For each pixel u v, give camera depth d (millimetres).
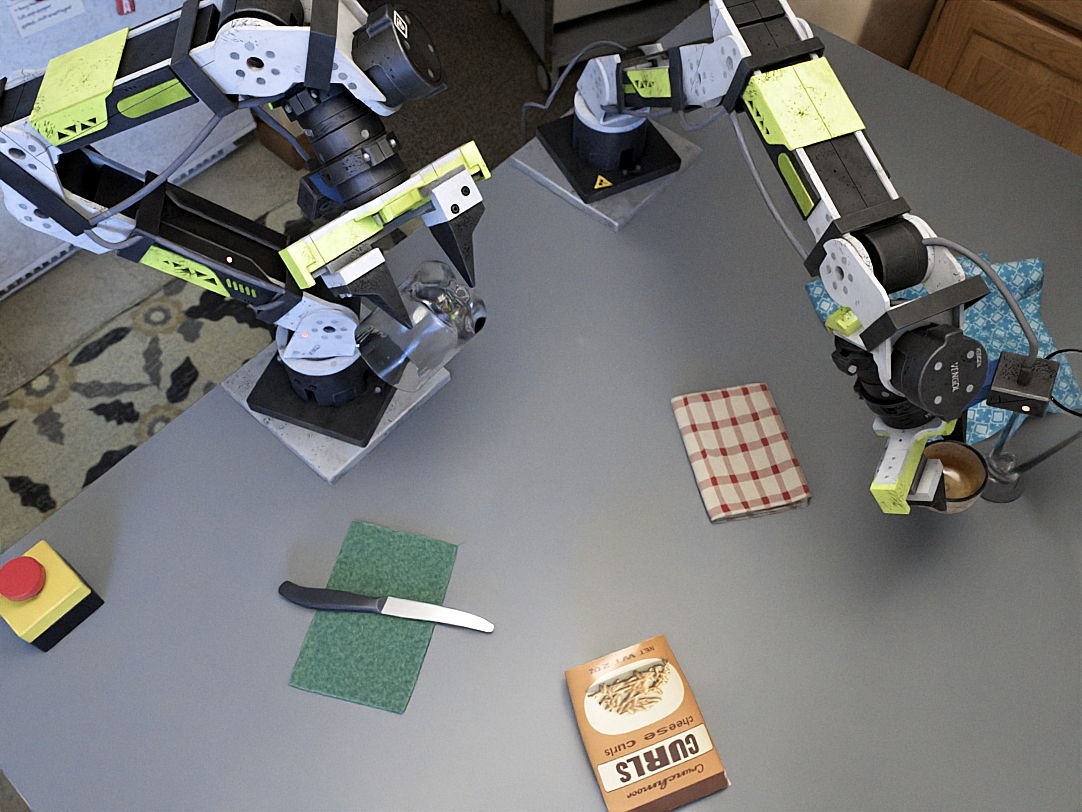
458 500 953
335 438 972
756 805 801
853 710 844
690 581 908
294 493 957
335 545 927
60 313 2011
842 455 983
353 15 666
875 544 929
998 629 884
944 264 693
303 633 879
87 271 2073
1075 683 857
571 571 913
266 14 611
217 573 911
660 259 1124
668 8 2391
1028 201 1177
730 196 1180
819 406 1015
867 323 698
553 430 998
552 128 1201
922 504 773
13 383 1915
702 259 1125
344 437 962
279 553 922
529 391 1024
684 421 989
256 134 2299
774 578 910
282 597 898
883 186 722
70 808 798
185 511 946
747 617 889
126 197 766
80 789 806
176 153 2028
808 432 997
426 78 650
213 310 2007
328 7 615
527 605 895
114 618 887
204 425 1000
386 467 973
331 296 869
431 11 2566
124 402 1880
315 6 612
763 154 1220
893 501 750
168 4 1799
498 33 2516
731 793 806
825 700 848
